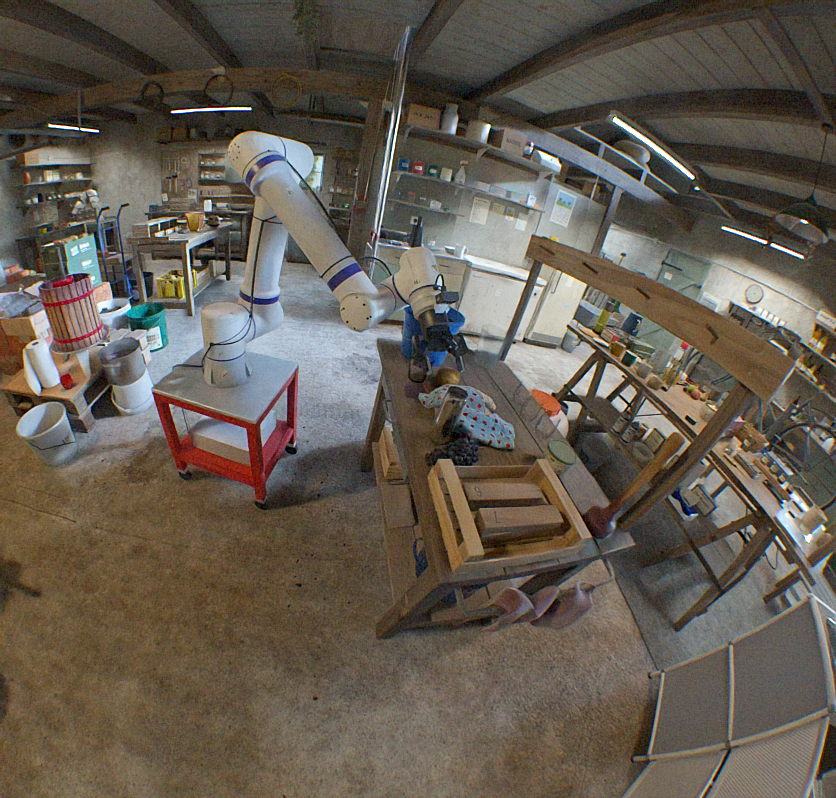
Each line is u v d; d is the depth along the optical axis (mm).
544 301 3174
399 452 922
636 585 1095
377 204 2601
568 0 674
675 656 751
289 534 1253
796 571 746
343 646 903
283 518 1314
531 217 3070
